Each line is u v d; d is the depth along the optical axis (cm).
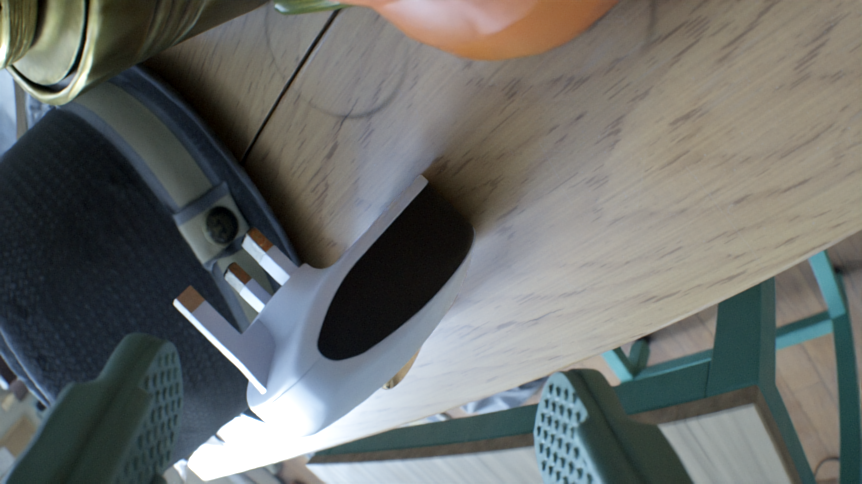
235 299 24.1
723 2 11.3
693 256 16.0
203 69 20.6
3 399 198.3
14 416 217.5
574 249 17.9
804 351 97.1
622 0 12.6
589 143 15.5
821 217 13.1
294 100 19.4
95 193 20.2
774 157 13.0
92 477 6.5
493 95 15.9
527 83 15.2
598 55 13.8
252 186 21.2
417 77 16.7
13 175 18.9
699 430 27.8
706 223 15.1
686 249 15.9
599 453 9.2
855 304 85.5
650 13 12.4
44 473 6.1
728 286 15.9
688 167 14.4
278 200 23.2
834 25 10.1
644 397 32.3
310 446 38.7
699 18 11.9
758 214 14.1
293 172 21.7
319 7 12.3
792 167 12.8
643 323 18.4
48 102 12.9
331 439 35.9
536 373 22.4
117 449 7.3
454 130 17.3
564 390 11.6
